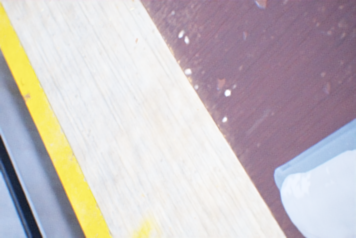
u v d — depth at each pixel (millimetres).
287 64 328
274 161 325
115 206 1474
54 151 1613
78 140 1575
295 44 328
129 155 1472
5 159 1814
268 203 323
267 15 340
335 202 77
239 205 1283
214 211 1316
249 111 338
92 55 1589
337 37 315
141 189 1436
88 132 1559
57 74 1653
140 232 1420
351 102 306
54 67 1664
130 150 1472
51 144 1623
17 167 1862
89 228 1505
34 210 1789
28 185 1842
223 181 1313
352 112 305
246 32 346
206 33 361
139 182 1443
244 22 348
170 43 376
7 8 1811
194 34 366
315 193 81
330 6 319
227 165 1313
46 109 1653
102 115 1540
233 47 349
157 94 1449
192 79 363
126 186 1463
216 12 360
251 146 334
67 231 1816
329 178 76
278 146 325
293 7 331
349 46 310
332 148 74
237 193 1290
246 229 1266
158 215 1398
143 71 1484
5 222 1676
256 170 330
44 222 1785
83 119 1575
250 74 341
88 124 1563
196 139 1368
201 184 1344
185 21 372
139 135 1463
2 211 1694
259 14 343
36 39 1721
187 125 1387
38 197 1838
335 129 308
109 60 1553
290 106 324
